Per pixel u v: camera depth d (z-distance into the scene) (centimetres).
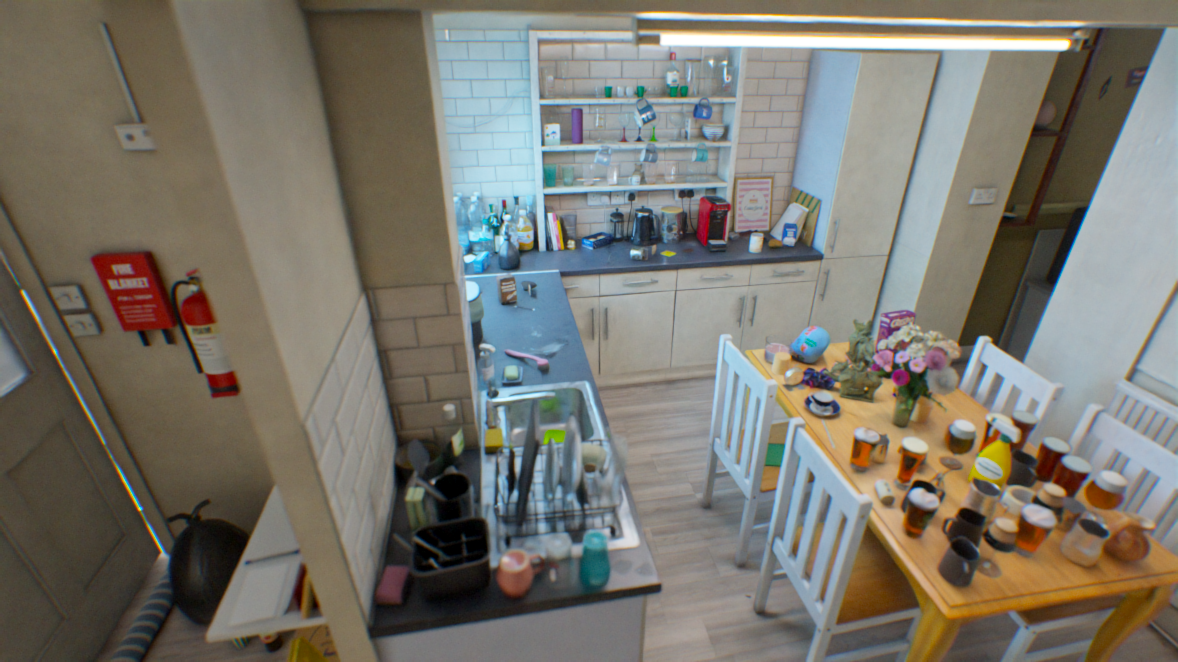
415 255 157.3
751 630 231.0
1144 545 166.1
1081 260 249.0
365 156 142.8
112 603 228.1
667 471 315.6
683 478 310.7
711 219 361.2
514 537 155.3
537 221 374.3
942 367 207.7
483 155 348.0
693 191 380.5
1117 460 234.3
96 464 225.7
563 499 161.0
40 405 201.6
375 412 158.6
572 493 155.1
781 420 357.8
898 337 220.6
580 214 377.6
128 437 232.1
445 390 178.7
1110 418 196.0
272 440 104.2
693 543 270.9
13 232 188.1
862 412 238.3
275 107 103.7
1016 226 375.8
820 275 372.2
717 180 369.6
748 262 355.0
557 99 321.2
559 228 357.5
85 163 184.0
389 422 174.5
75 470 216.4
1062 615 187.5
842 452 215.3
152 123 77.3
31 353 199.7
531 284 304.9
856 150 335.2
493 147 347.4
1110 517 186.8
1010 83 298.5
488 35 317.7
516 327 269.4
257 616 133.6
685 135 360.5
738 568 258.2
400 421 181.2
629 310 357.2
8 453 187.5
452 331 169.5
